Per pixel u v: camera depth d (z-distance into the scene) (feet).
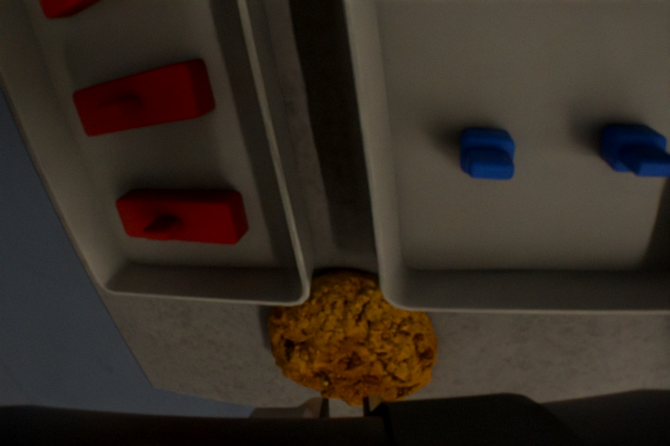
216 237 0.557
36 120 0.526
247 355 0.782
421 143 0.452
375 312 0.563
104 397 1.146
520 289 0.479
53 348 0.981
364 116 0.386
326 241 0.580
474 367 0.638
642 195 0.406
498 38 0.369
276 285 0.584
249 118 0.492
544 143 0.411
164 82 0.446
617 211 0.425
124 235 0.674
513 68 0.380
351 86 0.450
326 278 0.590
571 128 0.394
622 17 0.321
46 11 0.429
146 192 0.585
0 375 0.825
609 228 0.439
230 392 0.880
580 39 0.345
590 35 0.340
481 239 0.497
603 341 0.541
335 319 0.582
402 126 0.448
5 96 0.595
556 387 0.615
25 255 0.909
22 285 0.899
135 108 0.461
